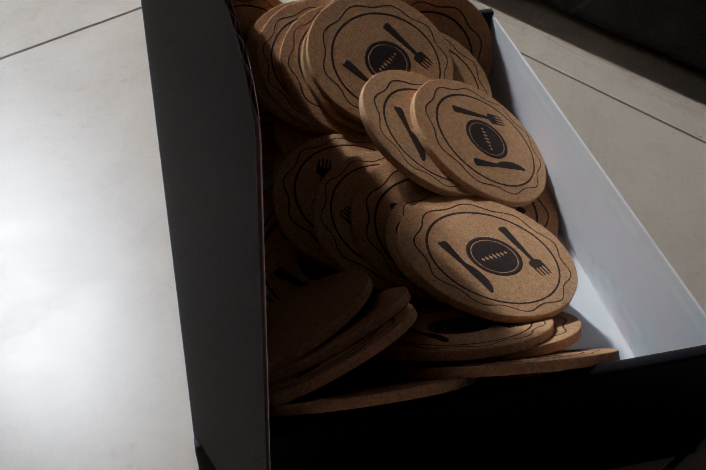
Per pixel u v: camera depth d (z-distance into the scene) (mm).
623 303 485
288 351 405
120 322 510
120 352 493
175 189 263
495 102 581
